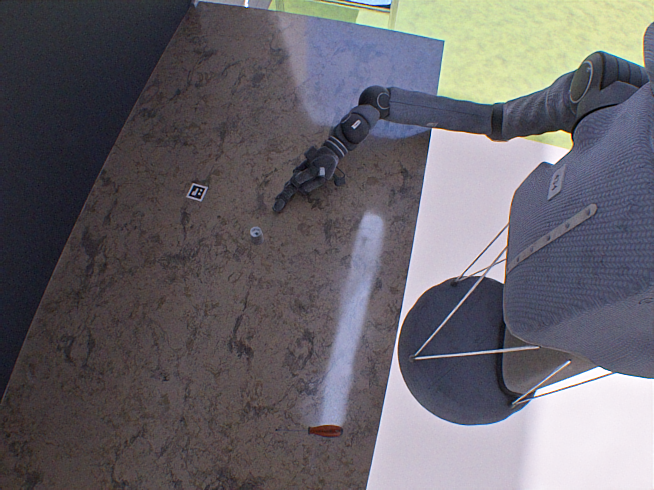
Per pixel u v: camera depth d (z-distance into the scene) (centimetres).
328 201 128.7
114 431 103.2
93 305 115.6
